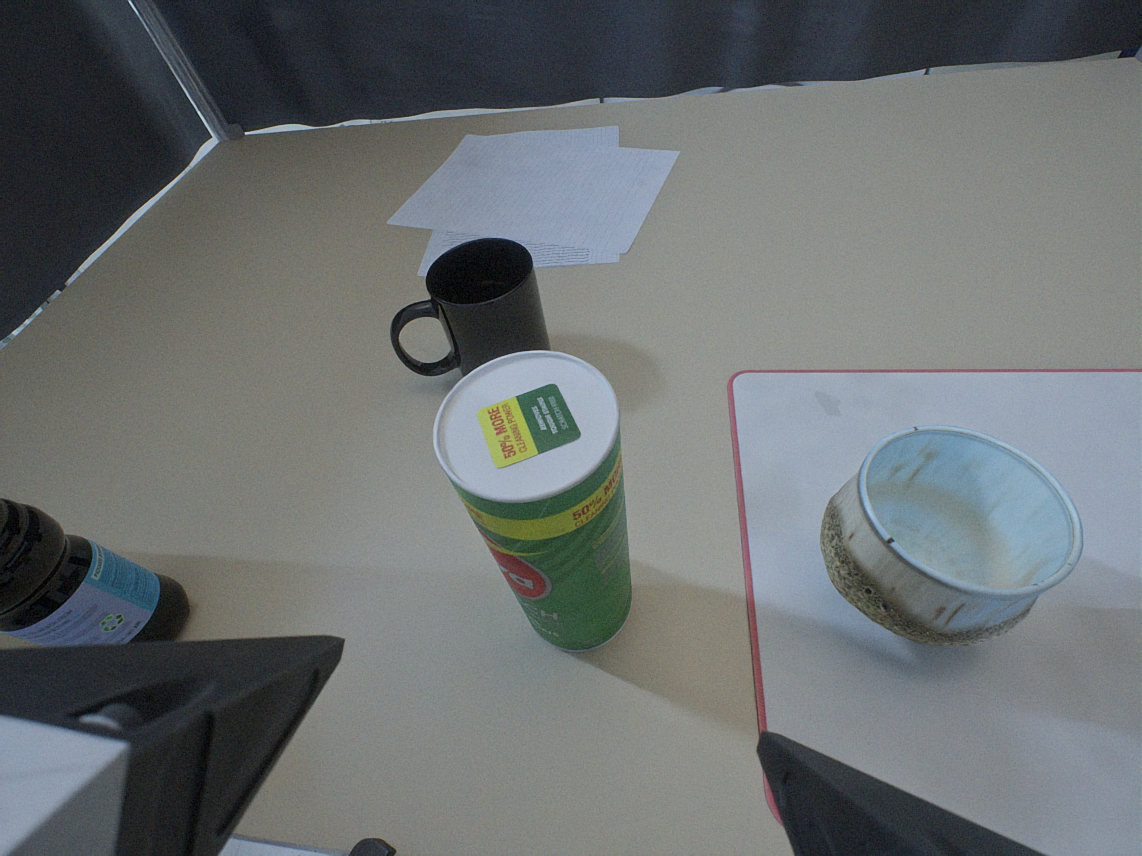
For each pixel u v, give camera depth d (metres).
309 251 0.609
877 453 0.254
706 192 0.581
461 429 0.190
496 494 0.169
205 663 0.080
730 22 0.676
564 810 0.262
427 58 0.751
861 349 0.418
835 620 0.296
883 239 0.496
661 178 0.609
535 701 0.294
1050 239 0.467
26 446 0.470
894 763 0.254
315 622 0.337
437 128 0.770
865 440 0.364
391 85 0.775
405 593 0.342
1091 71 0.636
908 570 0.224
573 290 0.507
